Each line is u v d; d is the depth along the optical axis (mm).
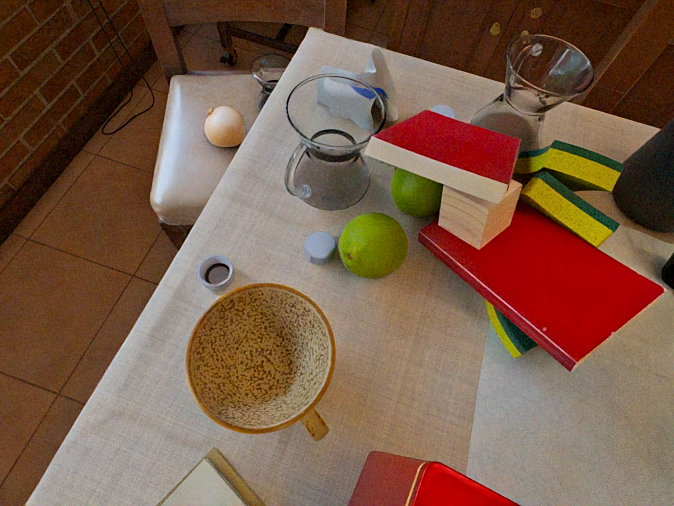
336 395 325
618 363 356
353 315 357
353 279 373
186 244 374
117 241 1190
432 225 389
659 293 310
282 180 417
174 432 303
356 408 322
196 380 275
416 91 494
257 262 373
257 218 394
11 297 1089
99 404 305
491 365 347
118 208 1240
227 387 300
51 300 1094
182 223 804
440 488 157
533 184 364
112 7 1278
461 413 327
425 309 366
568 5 1086
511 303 317
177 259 366
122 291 1122
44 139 1196
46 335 1052
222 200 396
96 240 1185
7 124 1068
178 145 801
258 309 320
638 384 349
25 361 1019
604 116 499
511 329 333
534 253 353
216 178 772
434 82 503
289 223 395
